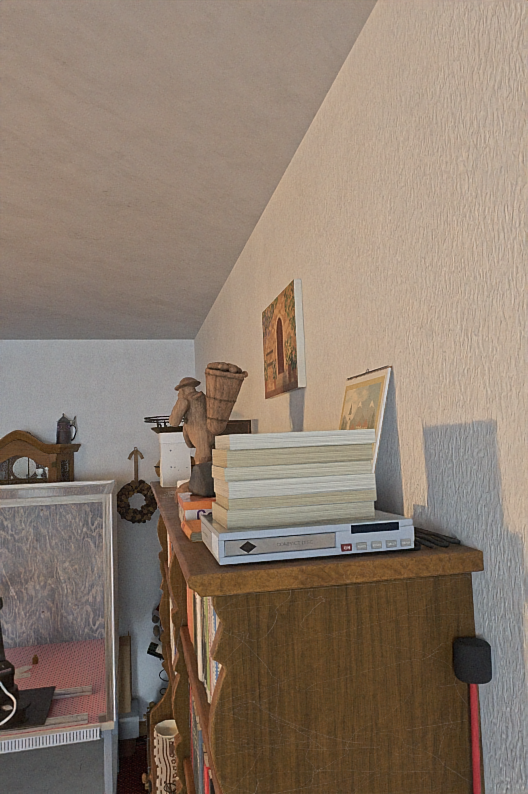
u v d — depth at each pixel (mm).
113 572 2574
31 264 2374
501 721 708
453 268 792
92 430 4016
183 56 1139
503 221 683
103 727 2415
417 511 909
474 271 743
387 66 980
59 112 1312
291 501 735
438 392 838
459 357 782
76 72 1175
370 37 1046
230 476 724
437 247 832
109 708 2432
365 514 757
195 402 1488
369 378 1057
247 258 2205
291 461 743
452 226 792
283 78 1220
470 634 752
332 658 712
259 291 2008
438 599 747
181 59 1147
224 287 2772
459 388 784
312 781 695
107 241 2143
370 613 727
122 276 2589
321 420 1368
